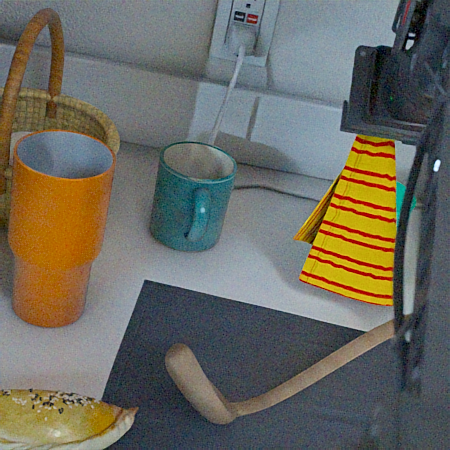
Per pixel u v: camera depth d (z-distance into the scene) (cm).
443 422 35.6
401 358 43.8
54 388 81.1
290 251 105.6
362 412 85.6
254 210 111.5
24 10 113.2
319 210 91.5
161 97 115.8
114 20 113.3
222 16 111.8
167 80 114.6
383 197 90.1
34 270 83.6
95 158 85.3
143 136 118.7
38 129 110.6
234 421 81.6
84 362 84.5
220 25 112.4
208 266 100.3
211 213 99.4
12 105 90.1
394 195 91.0
